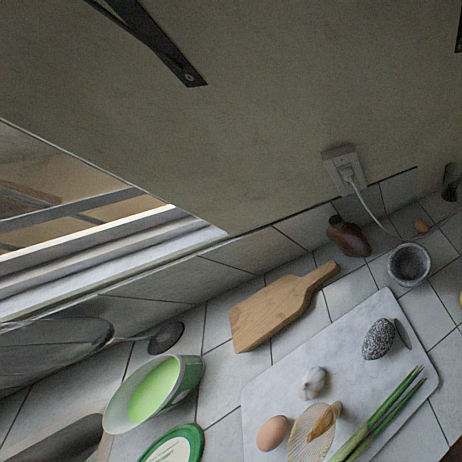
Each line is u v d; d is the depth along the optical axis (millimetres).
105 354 395
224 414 346
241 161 295
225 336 421
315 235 514
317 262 538
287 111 281
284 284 460
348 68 285
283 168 340
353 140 379
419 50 323
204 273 399
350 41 263
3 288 280
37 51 155
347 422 336
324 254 555
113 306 340
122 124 205
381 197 558
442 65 368
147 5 166
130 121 207
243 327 401
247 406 346
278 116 279
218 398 359
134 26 168
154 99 205
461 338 431
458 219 653
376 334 380
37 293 295
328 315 453
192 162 262
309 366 384
